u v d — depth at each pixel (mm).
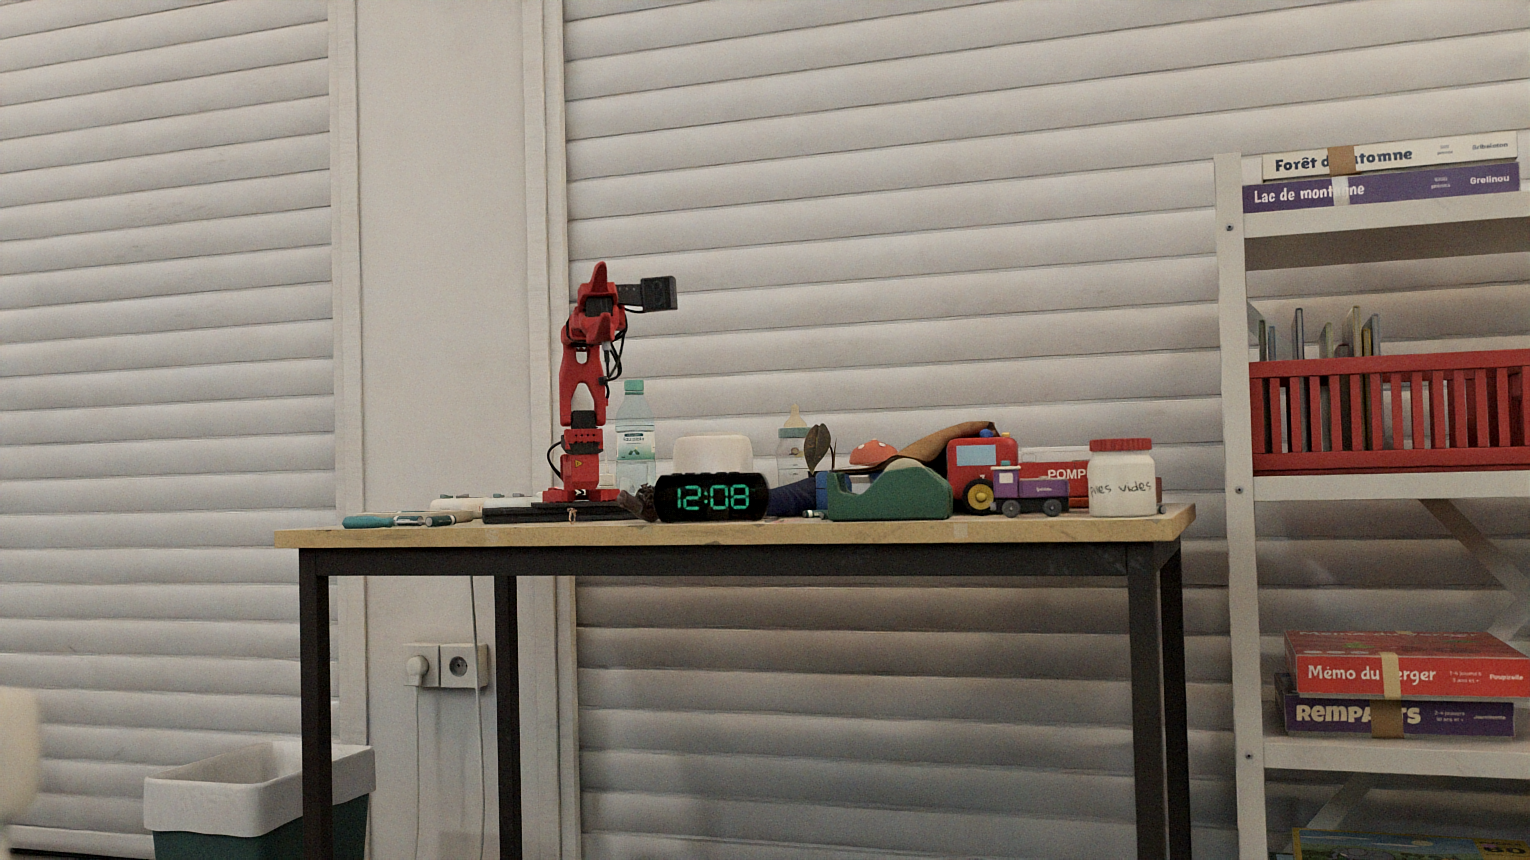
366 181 2771
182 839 2093
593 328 1690
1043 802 2331
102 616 3024
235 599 2895
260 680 2871
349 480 2761
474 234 2685
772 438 2504
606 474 2360
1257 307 2230
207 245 2942
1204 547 2251
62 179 3076
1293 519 2207
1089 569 1579
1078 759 2314
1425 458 1744
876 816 2425
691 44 2588
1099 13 2325
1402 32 2170
